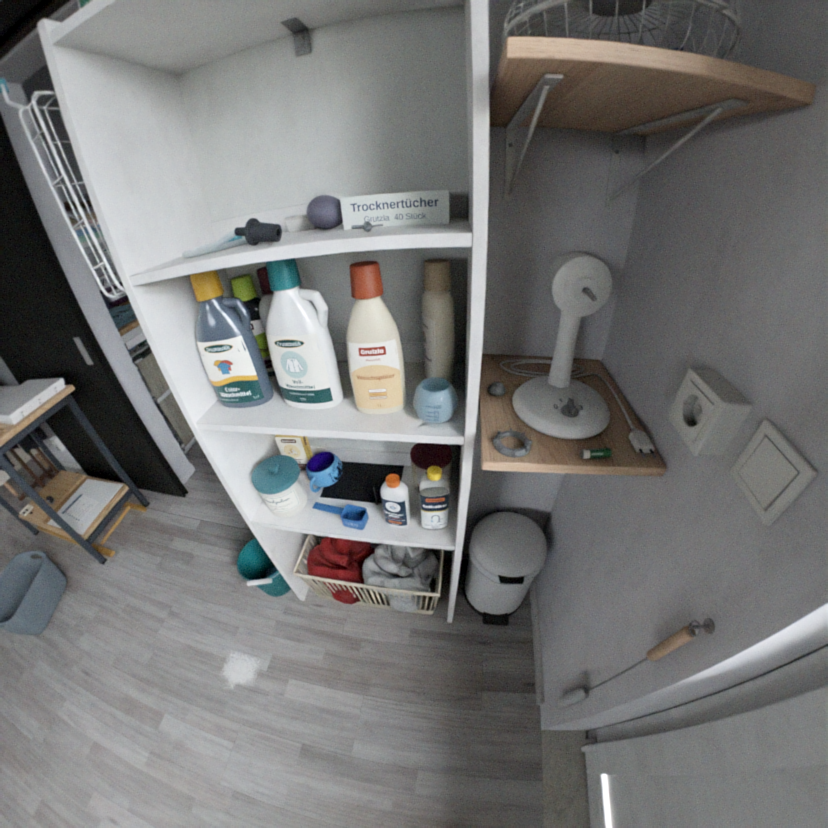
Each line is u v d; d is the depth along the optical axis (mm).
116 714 822
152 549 1403
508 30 244
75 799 588
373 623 1130
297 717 875
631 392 565
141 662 982
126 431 1388
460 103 447
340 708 899
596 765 640
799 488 208
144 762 718
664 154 321
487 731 817
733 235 284
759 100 176
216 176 569
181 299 583
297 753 788
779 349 239
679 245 390
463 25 366
